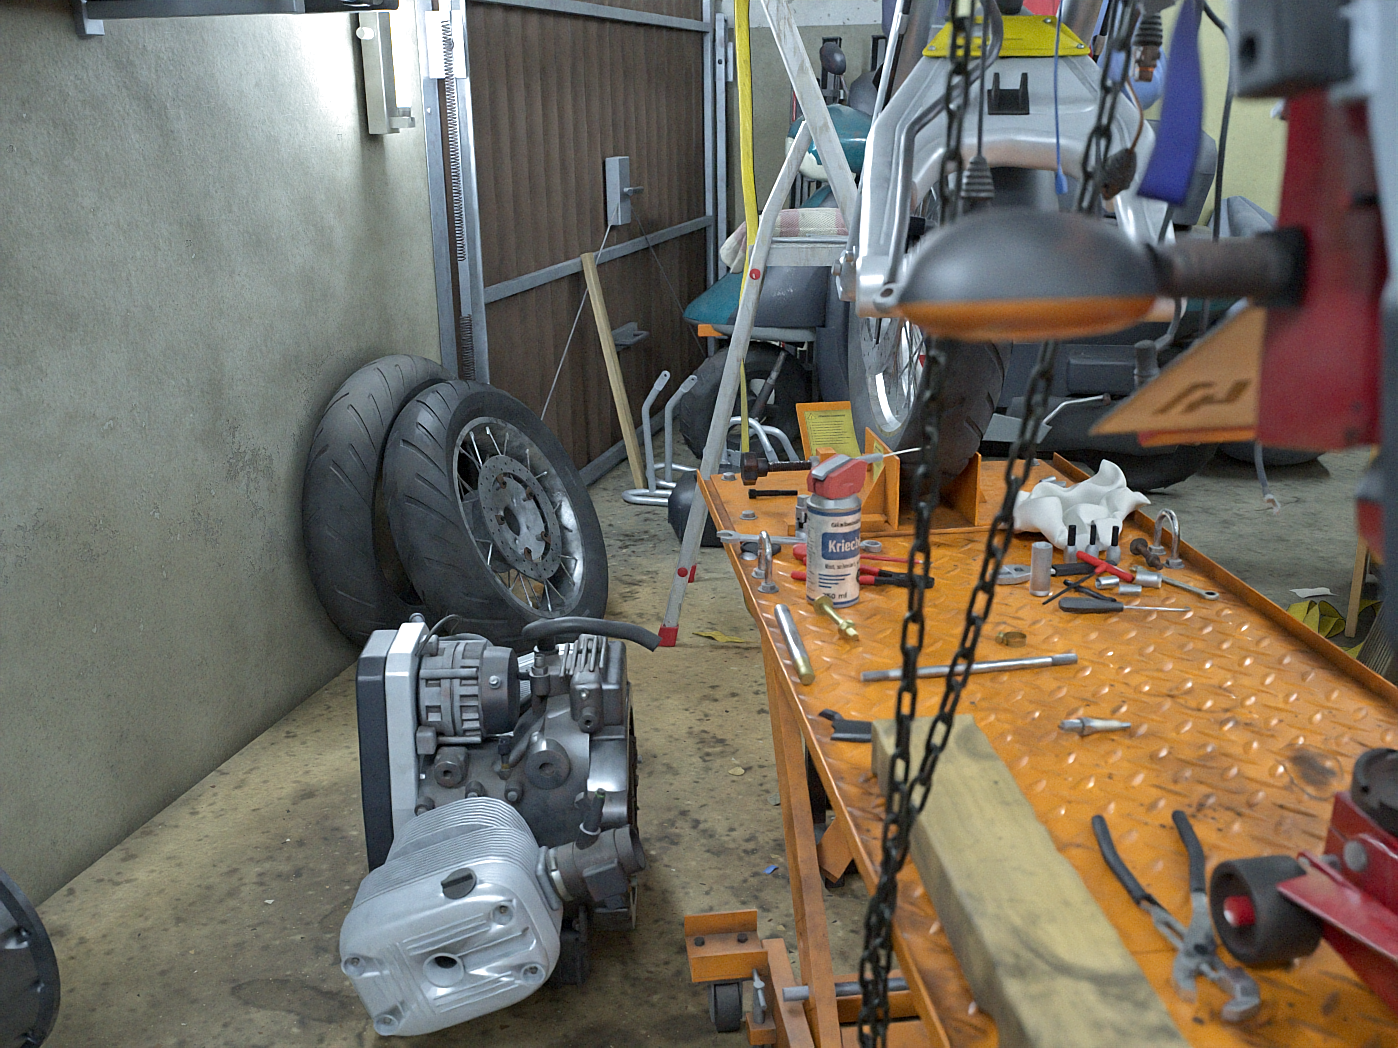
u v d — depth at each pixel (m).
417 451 2.517
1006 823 1.025
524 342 3.579
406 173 2.892
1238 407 0.789
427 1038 1.693
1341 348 0.546
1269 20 0.454
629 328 4.278
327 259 2.616
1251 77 0.465
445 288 3.095
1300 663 1.433
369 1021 1.726
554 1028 1.708
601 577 2.898
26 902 1.473
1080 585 1.639
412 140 2.907
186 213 2.199
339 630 2.756
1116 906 1.011
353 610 2.600
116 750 2.126
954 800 1.056
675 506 3.455
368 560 2.563
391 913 1.479
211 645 2.345
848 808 1.157
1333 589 3.147
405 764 1.694
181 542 2.246
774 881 2.018
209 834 2.171
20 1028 1.499
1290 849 1.085
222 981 1.809
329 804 2.258
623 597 3.165
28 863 1.959
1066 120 1.517
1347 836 0.945
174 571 2.233
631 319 4.408
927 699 1.359
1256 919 0.913
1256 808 1.148
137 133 2.074
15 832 1.930
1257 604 1.583
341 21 2.605
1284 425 0.584
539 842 1.692
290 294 2.503
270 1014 1.742
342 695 2.669
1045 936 0.883
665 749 2.429
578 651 1.782
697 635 2.937
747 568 1.744
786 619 1.521
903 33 1.666
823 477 1.562
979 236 0.505
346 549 2.536
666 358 4.809
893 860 0.933
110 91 2.011
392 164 2.832
